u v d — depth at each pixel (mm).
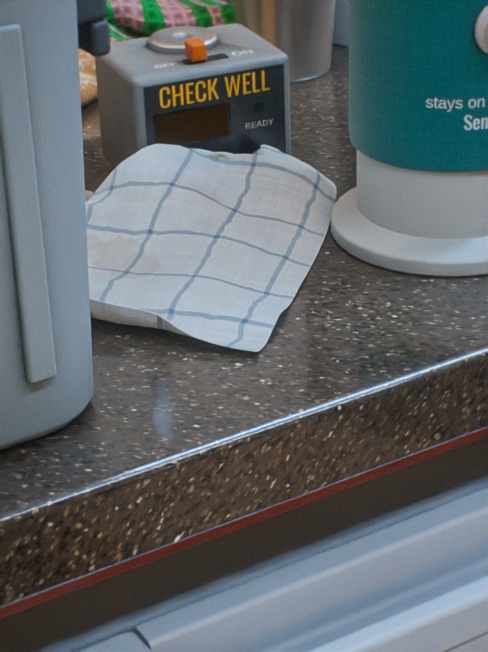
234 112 835
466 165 735
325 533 750
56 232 596
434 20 705
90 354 641
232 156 826
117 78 830
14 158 569
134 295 728
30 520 592
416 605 739
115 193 809
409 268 754
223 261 755
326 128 933
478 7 701
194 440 629
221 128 836
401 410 672
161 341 704
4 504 593
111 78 839
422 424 682
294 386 664
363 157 768
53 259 600
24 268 589
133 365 685
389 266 758
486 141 730
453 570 757
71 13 572
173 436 632
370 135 750
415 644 707
